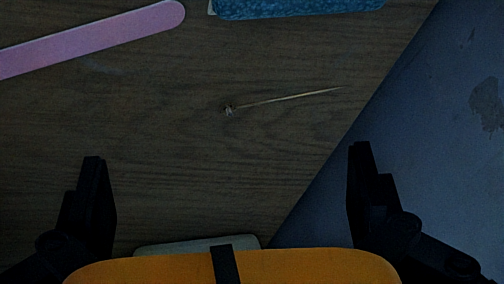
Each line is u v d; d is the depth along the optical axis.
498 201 0.309
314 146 0.354
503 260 0.307
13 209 0.325
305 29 0.286
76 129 0.294
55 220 0.341
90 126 0.295
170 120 0.307
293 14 0.256
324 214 0.424
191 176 0.345
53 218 0.339
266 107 0.319
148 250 0.378
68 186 0.323
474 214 0.321
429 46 0.343
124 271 0.206
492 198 0.312
